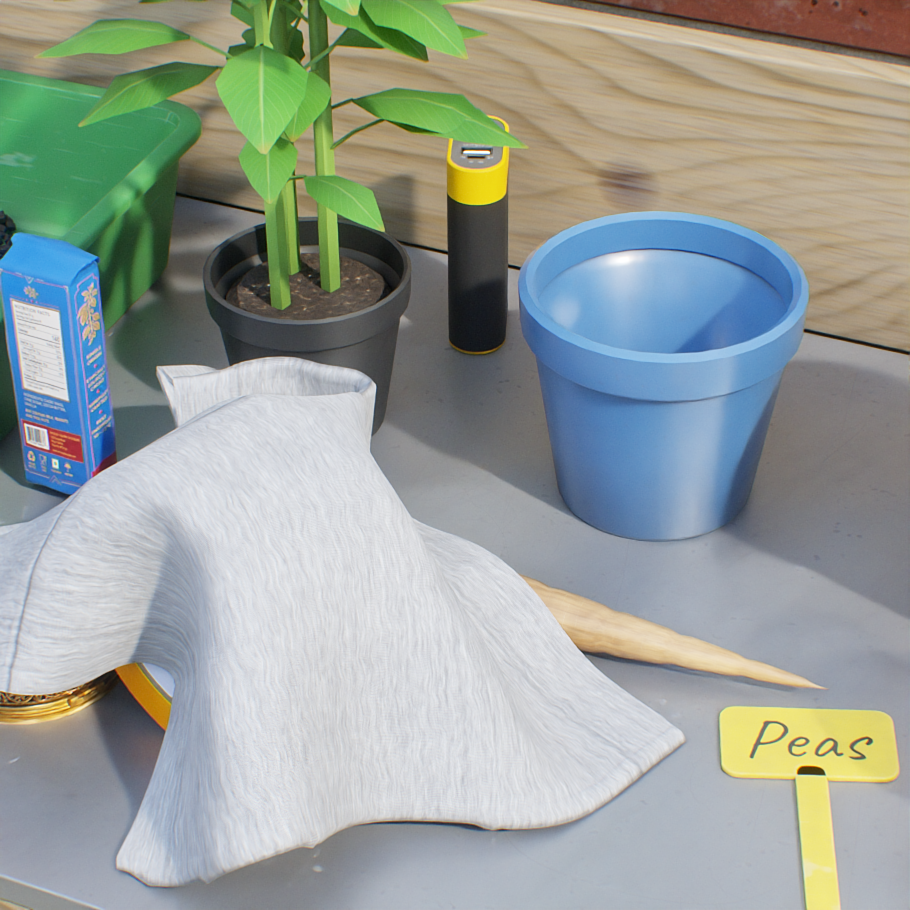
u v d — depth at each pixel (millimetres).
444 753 804
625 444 914
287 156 889
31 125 1127
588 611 881
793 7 1025
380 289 987
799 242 1050
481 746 806
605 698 865
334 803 782
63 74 1172
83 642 810
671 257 972
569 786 823
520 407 1027
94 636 812
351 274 998
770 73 1011
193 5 1117
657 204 1070
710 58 1019
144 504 785
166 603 817
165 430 1016
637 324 983
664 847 809
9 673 809
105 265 1049
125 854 804
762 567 934
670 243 970
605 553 943
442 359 1059
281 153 889
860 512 963
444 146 1101
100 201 1026
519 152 1086
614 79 1044
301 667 771
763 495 973
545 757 825
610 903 789
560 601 884
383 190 1129
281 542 777
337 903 790
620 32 1031
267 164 883
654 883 796
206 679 772
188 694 829
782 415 1020
